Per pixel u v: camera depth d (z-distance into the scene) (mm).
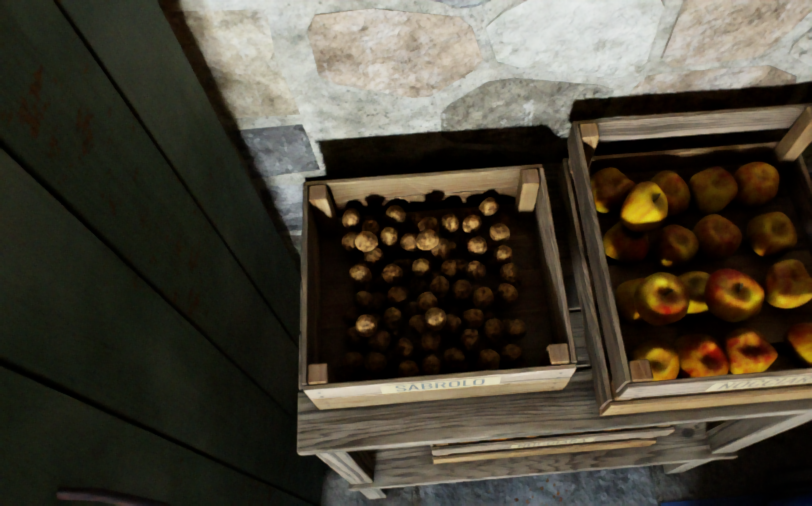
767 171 918
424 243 856
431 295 850
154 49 639
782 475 1377
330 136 924
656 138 989
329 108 868
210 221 797
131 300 602
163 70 660
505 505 1502
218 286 823
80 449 524
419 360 873
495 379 775
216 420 824
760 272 919
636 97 899
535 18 746
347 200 918
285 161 966
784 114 877
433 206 949
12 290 440
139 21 608
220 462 861
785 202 976
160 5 694
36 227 464
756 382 728
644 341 879
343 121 896
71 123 504
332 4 711
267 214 1031
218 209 819
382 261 887
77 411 519
